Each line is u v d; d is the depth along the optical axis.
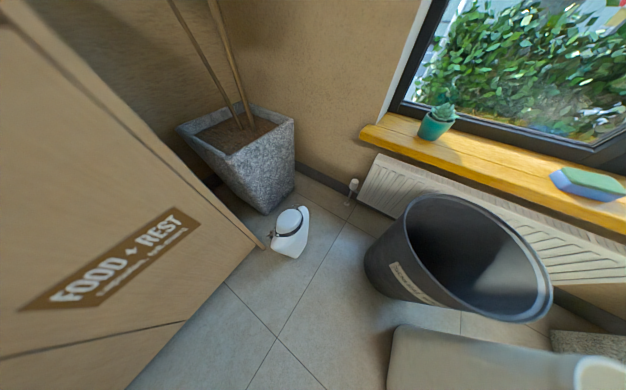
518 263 0.340
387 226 0.807
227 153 0.508
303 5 0.419
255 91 0.757
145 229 0.256
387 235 0.465
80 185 0.178
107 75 0.452
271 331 0.541
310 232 0.777
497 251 0.383
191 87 0.625
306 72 0.543
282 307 0.584
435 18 0.390
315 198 0.913
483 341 0.280
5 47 0.117
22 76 0.127
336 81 0.506
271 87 0.681
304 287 0.627
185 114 0.651
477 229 0.420
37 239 0.171
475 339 0.296
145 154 0.213
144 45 0.482
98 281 0.235
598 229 0.390
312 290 0.621
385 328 0.552
